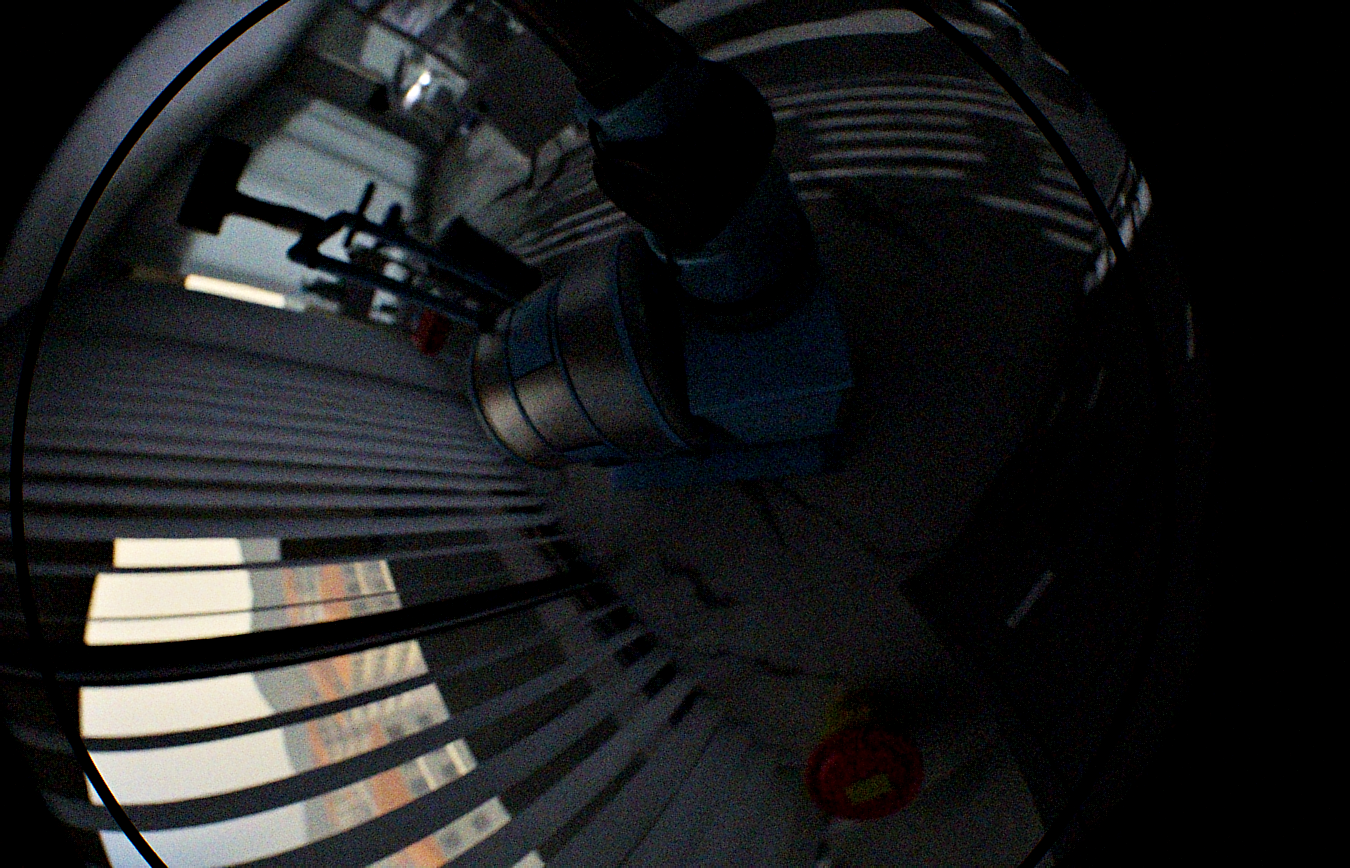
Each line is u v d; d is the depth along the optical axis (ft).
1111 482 0.426
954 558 1.570
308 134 6.028
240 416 2.555
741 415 1.476
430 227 9.708
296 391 3.350
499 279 4.697
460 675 6.797
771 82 2.512
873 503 2.349
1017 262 1.292
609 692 2.553
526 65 3.023
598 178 0.789
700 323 1.414
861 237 2.264
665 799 1.698
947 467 1.939
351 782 1.023
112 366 1.419
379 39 5.733
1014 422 1.532
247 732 0.895
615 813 1.674
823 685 2.470
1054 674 0.401
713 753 2.447
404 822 1.079
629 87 0.463
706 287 1.088
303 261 1.241
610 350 1.503
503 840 1.252
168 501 1.480
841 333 1.031
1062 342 1.127
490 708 1.930
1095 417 0.600
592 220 4.535
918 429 2.100
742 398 1.295
